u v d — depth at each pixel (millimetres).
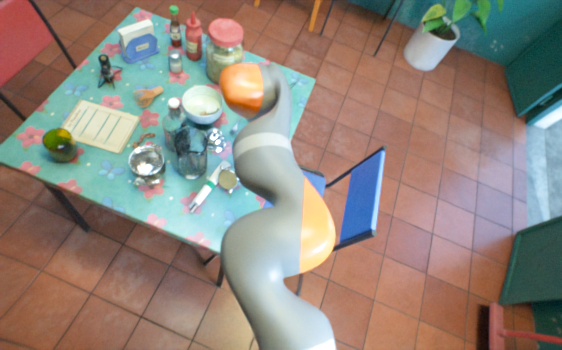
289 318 591
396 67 2684
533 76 2579
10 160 1032
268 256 614
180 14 2542
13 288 1519
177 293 1626
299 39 2643
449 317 1800
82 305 1531
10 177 1748
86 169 1061
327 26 2777
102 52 1292
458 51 2930
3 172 1754
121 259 1655
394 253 1922
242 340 1579
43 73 2084
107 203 1022
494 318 1722
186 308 1602
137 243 1704
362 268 1847
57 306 1512
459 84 2722
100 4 2449
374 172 1195
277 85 826
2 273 1540
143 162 1071
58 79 2082
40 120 1112
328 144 2209
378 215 2021
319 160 2136
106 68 1158
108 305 1550
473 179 2280
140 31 1230
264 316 593
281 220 634
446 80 2716
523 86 2660
